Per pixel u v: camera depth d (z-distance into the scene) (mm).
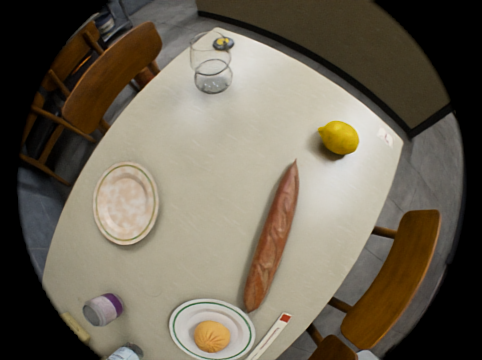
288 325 373
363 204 428
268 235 386
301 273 399
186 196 429
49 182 1108
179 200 427
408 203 1169
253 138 455
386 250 1105
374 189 435
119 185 428
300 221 420
